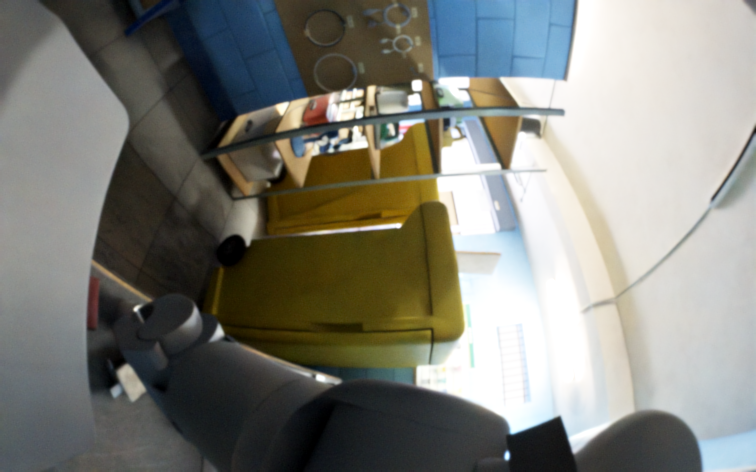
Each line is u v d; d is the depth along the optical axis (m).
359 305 1.093
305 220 1.923
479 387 2.779
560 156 2.405
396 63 1.168
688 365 0.612
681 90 0.635
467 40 1.036
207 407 0.078
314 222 1.911
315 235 1.375
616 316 1.464
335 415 0.072
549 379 2.573
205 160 1.339
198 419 0.076
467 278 3.668
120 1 0.549
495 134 1.407
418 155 1.764
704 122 0.526
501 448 0.054
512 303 3.299
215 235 1.415
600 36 1.211
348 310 1.089
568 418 1.920
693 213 0.728
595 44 1.314
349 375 1.757
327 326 1.092
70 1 0.299
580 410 1.741
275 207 1.967
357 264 1.230
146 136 0.911
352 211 1.874
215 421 0.072
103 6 0.474
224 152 1.270
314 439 0.078
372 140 1.308
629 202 1.372
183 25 0.923
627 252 1.418
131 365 0.099
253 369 0.098
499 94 1.211
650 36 0.711
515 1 0.820
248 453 0.060
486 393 2.712
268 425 0.068
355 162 1.879
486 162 4.729
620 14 0.882
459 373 2.928
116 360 0.188
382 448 0.053
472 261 2.261
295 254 1.329
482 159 4.793
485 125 1.560
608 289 1.608
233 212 1.600
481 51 1.069
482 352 3.029
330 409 0.082
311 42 1.086
